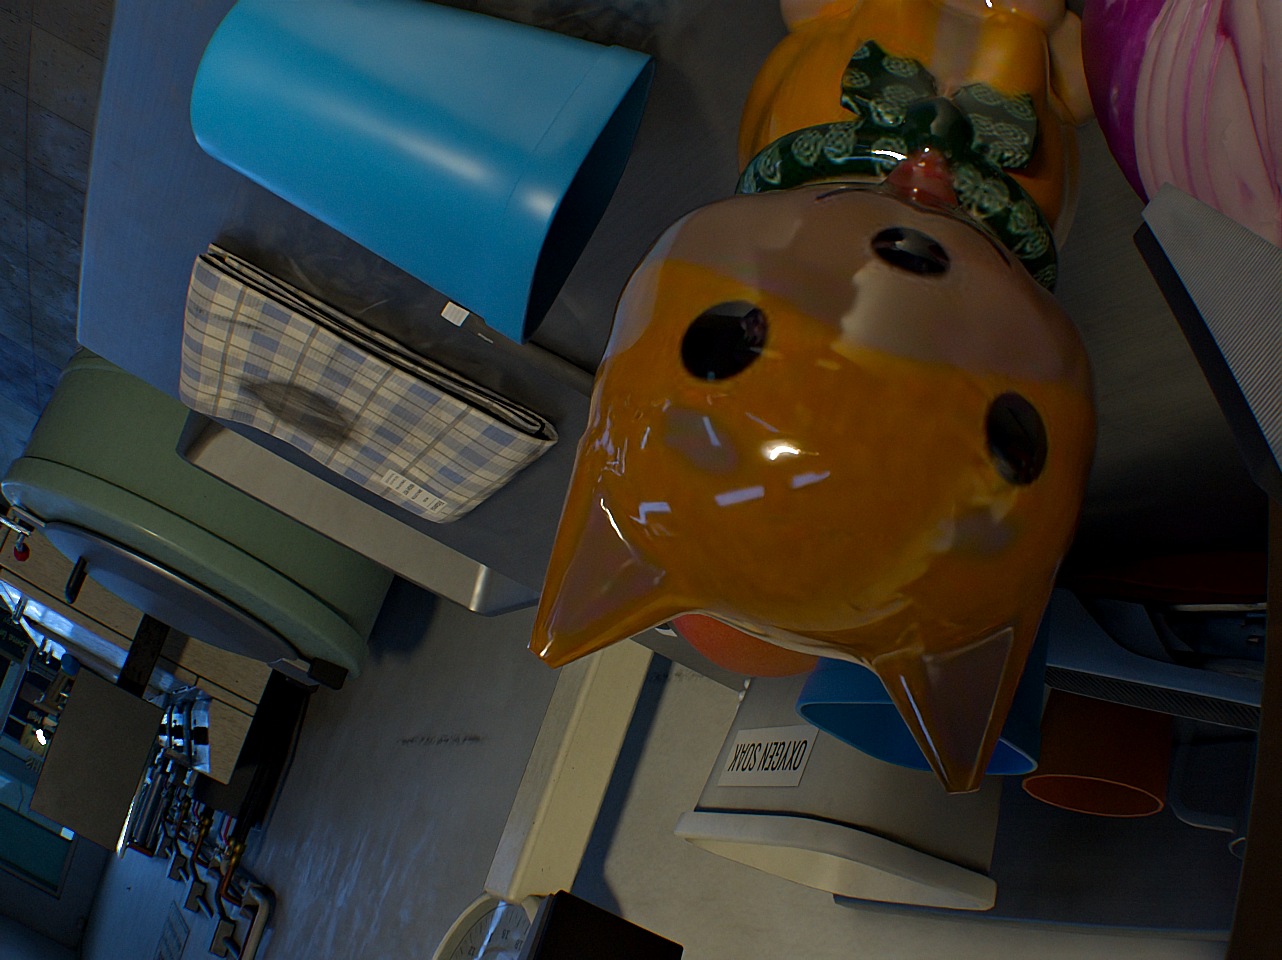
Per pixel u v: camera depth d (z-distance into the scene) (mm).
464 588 1241
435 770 1602
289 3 216
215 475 1118
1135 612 359
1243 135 144
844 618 148
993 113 164
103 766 1747
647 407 149
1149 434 304
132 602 1601
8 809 6982
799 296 144
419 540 1218
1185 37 128
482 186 210
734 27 221
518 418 424
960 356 141
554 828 939
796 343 141
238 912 2157
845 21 181
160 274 423
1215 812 493
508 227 212
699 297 150
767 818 529
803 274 146
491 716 1507
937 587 143
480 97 212
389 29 216
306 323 397
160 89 299
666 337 150
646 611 158
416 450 482
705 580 153
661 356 149
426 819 1538
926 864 505
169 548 1282
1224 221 55
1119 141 142
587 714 978
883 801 510
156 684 2609
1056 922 549
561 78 216
